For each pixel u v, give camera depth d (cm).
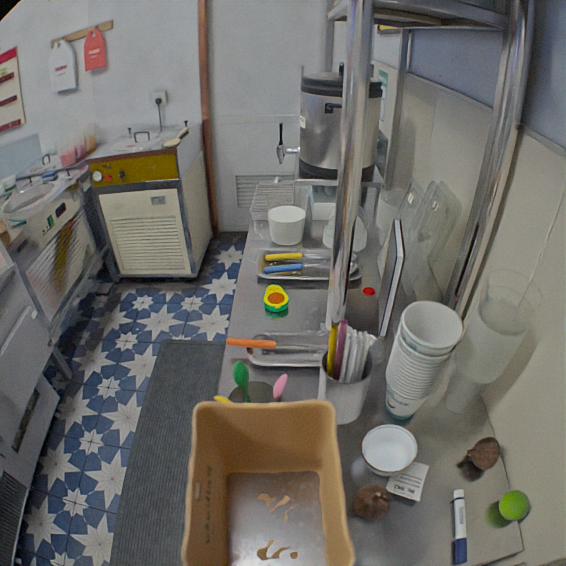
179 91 178.1
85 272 166.0
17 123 167.6
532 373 49.9
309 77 90.9
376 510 44.8
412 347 48.9
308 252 98.6
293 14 156.7
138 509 105.3
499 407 59.3
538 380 48.0
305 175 106.7
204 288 204.4
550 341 45.8
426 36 86.8
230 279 211.4
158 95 175.7
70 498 102.5
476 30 57.7
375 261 98.9
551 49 36.4
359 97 46.9
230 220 245.4
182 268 202.5
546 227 46.6
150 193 165.4
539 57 40.2
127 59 159.8
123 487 111.4
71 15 130.9
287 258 95.7
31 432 105.8
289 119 200.3
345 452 56.6
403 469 49.6
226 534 44.4
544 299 47.8
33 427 107.9
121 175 155.5
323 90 88.5
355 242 104.8
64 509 98.1
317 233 109.1
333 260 66.9
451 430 59.4
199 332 178.0
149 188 163.2
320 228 111.5
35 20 124.8
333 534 37.0
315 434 45.8
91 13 133.8
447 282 87.9
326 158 101.6
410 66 106.1
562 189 41.6
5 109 160.8
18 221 114.6
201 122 192.4
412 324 54.4
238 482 51.5
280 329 78.3
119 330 175.7
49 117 174.6
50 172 153.2
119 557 88.4
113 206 168.3
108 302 192.0
